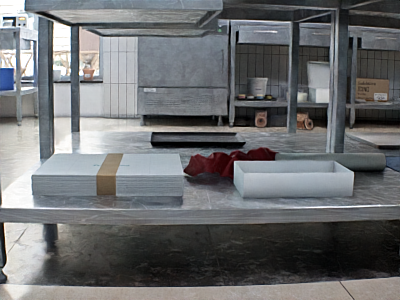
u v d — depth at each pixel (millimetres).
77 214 1225
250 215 1257
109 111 5018
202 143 2157
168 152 2005
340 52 1856
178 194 1359
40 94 1800
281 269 1385
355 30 4364
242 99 4507
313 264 1418
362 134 2542
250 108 5117
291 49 2541
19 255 1433
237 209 1252
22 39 4542
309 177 1353
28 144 3390
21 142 3470
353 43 4387
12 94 4322
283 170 1519
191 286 1274
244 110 5116
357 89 4819
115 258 1447
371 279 1303
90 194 1342
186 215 1245
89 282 1277
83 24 1748
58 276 1304
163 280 1306
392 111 5235
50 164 1458
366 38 4388
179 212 1243
